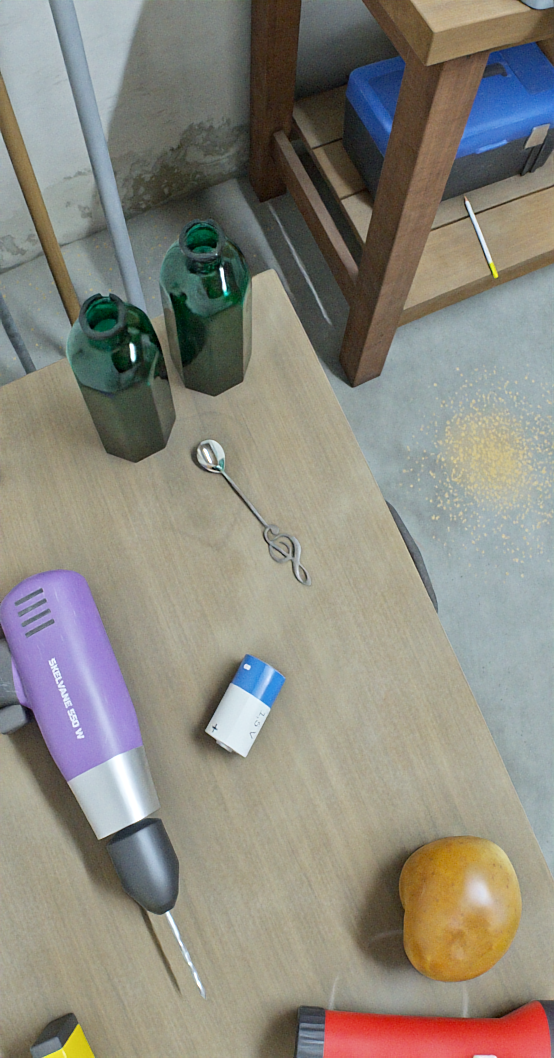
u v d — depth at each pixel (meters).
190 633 0.550
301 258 1.570
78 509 0.572
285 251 1.573
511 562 1.407
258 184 1.562
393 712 0.540
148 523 0.571
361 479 0.588
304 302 1.540
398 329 1.533
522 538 1.421
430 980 0.489
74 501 0.574
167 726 0.531
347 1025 0.447
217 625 0.553
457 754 0.534
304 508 0.580
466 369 1.515
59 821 0.509
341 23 1.340
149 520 0.572
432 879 0.453
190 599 0.557
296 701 0.540
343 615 0.559
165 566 0.563
